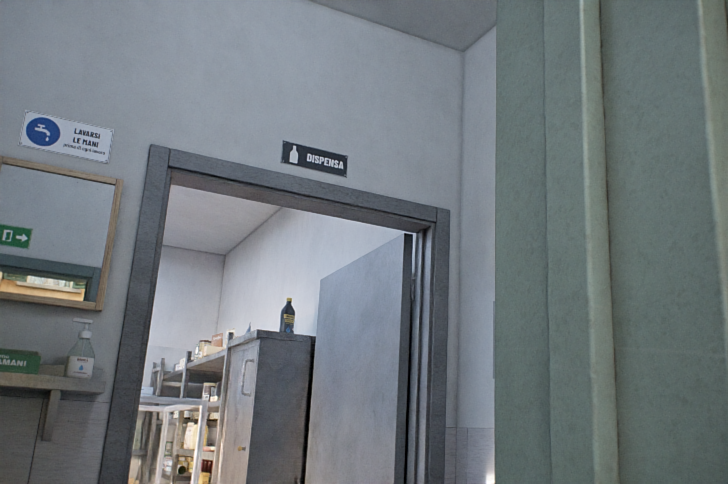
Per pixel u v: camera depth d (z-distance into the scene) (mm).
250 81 2497
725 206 240
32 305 2027
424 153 2759
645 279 260
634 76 283
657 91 271
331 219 4083
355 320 3116
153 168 2256
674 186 255
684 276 244
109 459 2009
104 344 2087
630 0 293
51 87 2190
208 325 6247
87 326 2001
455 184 2791
